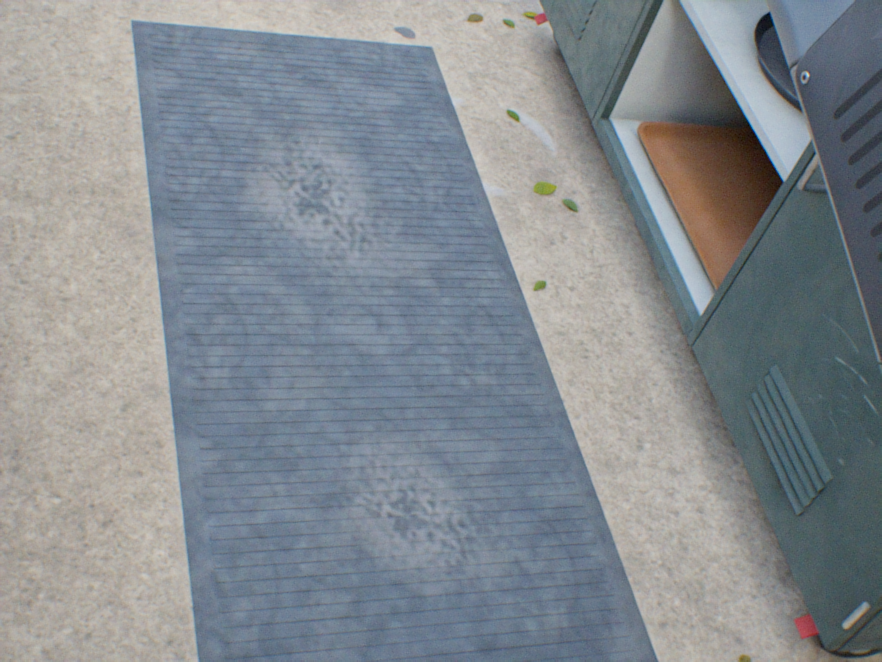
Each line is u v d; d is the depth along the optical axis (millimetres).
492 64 2380
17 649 1327
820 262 1474
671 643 1558
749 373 1612
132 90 2034
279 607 1440
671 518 1702
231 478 1548
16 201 1788
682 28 1945
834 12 319
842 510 1422
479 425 1720
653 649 1543
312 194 1965
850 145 315
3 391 1553
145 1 2218
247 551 1480
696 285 1815
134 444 1550
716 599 1626
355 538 1536
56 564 1408
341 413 1669
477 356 1814
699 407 1871
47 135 1903
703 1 1838
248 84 2122
